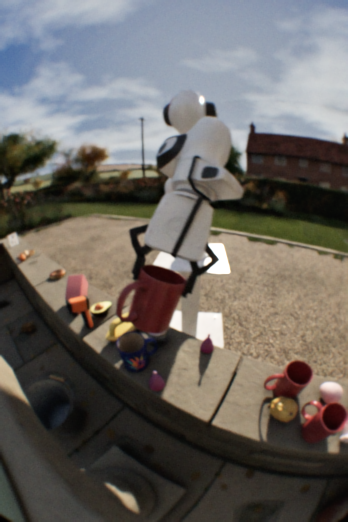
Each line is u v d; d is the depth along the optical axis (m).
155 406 0.519
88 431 0.578
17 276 1.749
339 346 0.844
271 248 2.554
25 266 1.108
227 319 1.273
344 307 1.186
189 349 0.543
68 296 0.686
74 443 0.493
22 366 0.855
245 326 1.190
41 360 0.948
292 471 0.283
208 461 0.464
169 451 0.525
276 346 0.985
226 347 1.034
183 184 0.297
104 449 0.501
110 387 0.798
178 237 0.291
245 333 1.128
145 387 0.416
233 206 5.736
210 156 0.285
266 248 2.557
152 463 0.461
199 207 0.294
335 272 1.770
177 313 1.344
